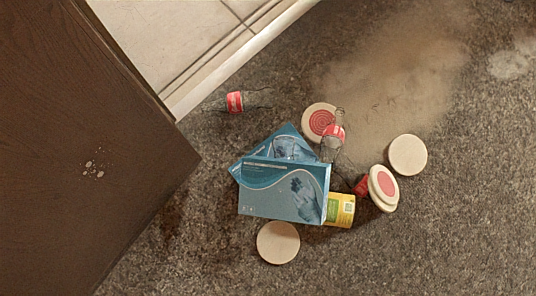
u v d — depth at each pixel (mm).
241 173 963
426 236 1079
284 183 938
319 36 1171
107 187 689
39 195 504
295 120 1129
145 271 1059
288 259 1058
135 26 1174
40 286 685
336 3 1189
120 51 685
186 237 1075
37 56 346
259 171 952
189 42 1165
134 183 790
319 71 1153
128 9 1184
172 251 1068
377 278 1060
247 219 1084
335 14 1183
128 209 857
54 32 346
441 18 1186
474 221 1085
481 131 1128
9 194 437
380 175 1060
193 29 1172
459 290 1053
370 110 1135
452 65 1161
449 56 1165
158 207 1042
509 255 1068
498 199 1096
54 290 764
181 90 1142
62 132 466
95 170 608
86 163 569
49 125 433
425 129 1128
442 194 1098
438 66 1159
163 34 1170
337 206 1016
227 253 1069
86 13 544
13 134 382
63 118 450
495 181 1104
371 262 1067
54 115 430
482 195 1098
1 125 356
